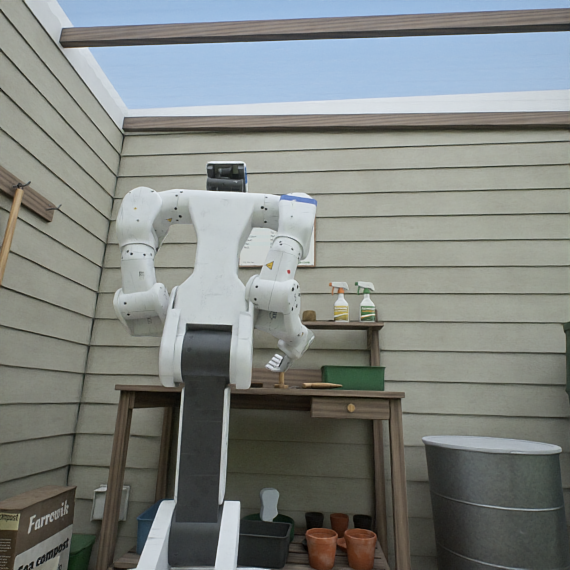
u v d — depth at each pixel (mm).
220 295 1003
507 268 2053
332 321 2062
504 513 1305
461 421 1866
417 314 2024
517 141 2247
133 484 1924
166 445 1906
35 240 1743
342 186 2274
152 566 769
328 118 2366
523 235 2088
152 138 2503
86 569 1658
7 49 1582
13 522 1221
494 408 1864
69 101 1981
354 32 1742
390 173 2273
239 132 2454
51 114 1847
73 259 2012
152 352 2106
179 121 2464
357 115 2352
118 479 1432
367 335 1938
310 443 1904
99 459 1970
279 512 1831
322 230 2209
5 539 1206
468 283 2046
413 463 1833
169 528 880
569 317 1949
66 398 1951
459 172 2233
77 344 2049
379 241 2163
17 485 1642
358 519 1658
